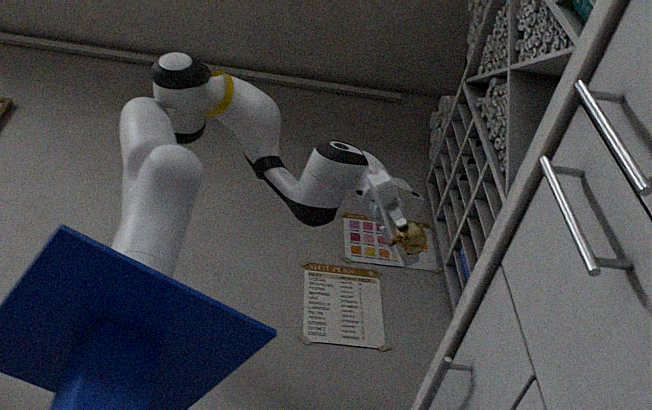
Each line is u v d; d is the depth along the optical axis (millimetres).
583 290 597
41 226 1758
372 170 1193
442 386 950
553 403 624
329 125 2405
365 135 2395
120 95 2316
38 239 1720
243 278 1741
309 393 1501
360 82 2677
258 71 2625
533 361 677
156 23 2504
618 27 597
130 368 905
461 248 1820
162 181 1136
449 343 910
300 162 2194
